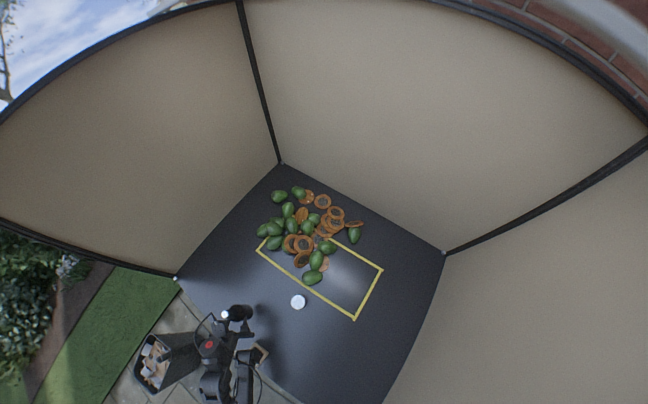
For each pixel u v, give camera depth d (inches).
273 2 14.09
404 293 29.42
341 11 12.42
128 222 18.52
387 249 33.72
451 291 24.53
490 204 18.71
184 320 51.06
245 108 27.57
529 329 9.35
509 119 11.21
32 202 7.33
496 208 18.42
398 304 28.50
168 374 29.57
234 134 28.73
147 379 27.54
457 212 23.55
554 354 6.20
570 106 6.84
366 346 25.23
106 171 13.71
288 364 23.85
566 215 10.27
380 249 33.75
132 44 9.88
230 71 21.22
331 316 27.87
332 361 24.15
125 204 17.31
